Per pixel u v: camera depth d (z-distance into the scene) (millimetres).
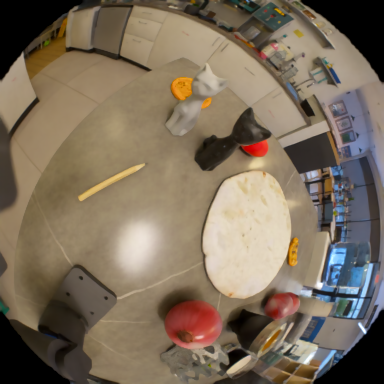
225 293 195
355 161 2568
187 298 174
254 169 269
